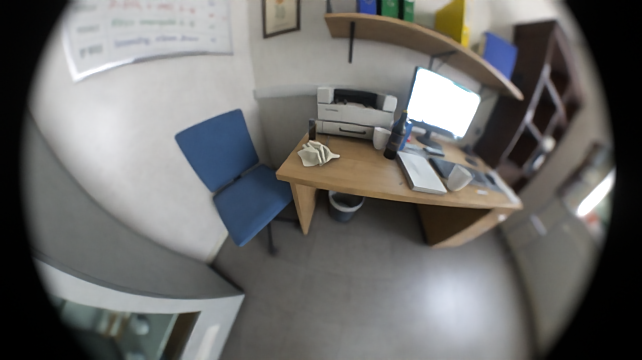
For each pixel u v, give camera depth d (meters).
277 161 1.399
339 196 1.042
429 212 0.732
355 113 0.459
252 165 0.783
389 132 0.427
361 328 0.304
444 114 0.430
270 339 0.243
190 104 0.390
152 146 0.240
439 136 0.694
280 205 0.570
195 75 0.350
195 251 0.453
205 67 0.383
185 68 0.279
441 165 0.348
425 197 0.259
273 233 0.838
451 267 0.431
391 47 0.453
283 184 0.669
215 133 0.499
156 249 0.186
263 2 0.337
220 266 0.555
